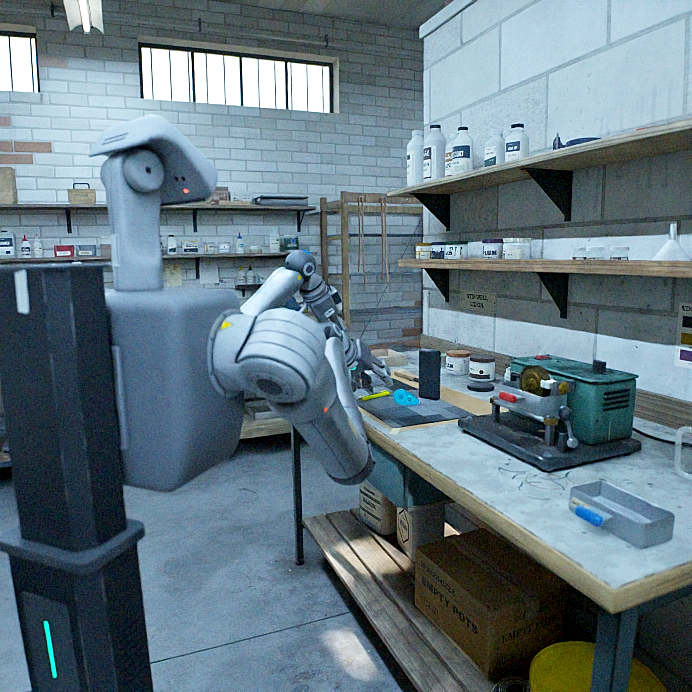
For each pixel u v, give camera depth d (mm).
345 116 3979
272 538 2449
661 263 1103
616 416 1067
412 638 1499
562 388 1059
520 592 1377
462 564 1515
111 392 665
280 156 3847
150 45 3529
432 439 1206
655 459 1057
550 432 1057
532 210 1662
